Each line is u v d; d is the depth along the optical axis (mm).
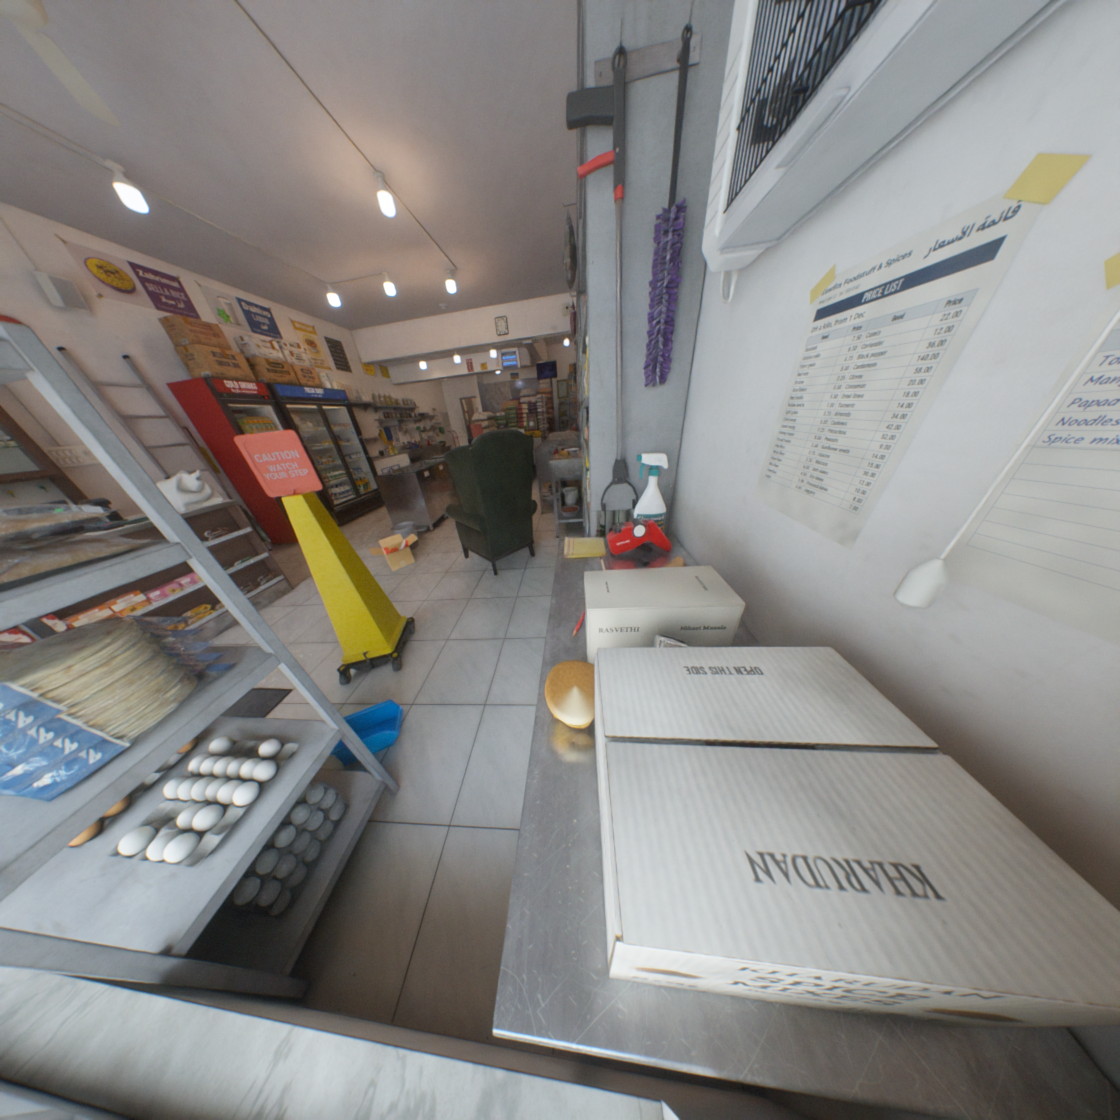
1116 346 151
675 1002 192
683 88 470
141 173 1951
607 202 573
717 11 455
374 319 4876
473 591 2233
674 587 382
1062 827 174
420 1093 347
